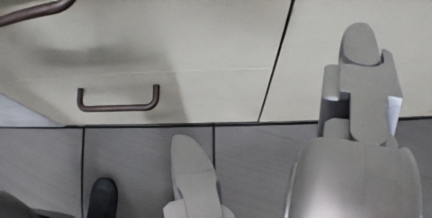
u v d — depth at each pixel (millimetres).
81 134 873
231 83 499
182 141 140
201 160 130
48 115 676
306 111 667
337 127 96
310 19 315
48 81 469
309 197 73
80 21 307
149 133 865
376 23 314
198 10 300
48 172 852
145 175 839
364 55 123
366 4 281
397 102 100
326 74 121
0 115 704
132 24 321
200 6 294
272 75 479
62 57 387
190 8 297
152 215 814
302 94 555
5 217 342
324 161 79
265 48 382
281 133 848
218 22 323
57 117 694
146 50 382
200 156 132
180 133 861
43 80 463
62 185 841
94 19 306
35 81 465
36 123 789
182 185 117
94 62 409
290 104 614
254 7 296
